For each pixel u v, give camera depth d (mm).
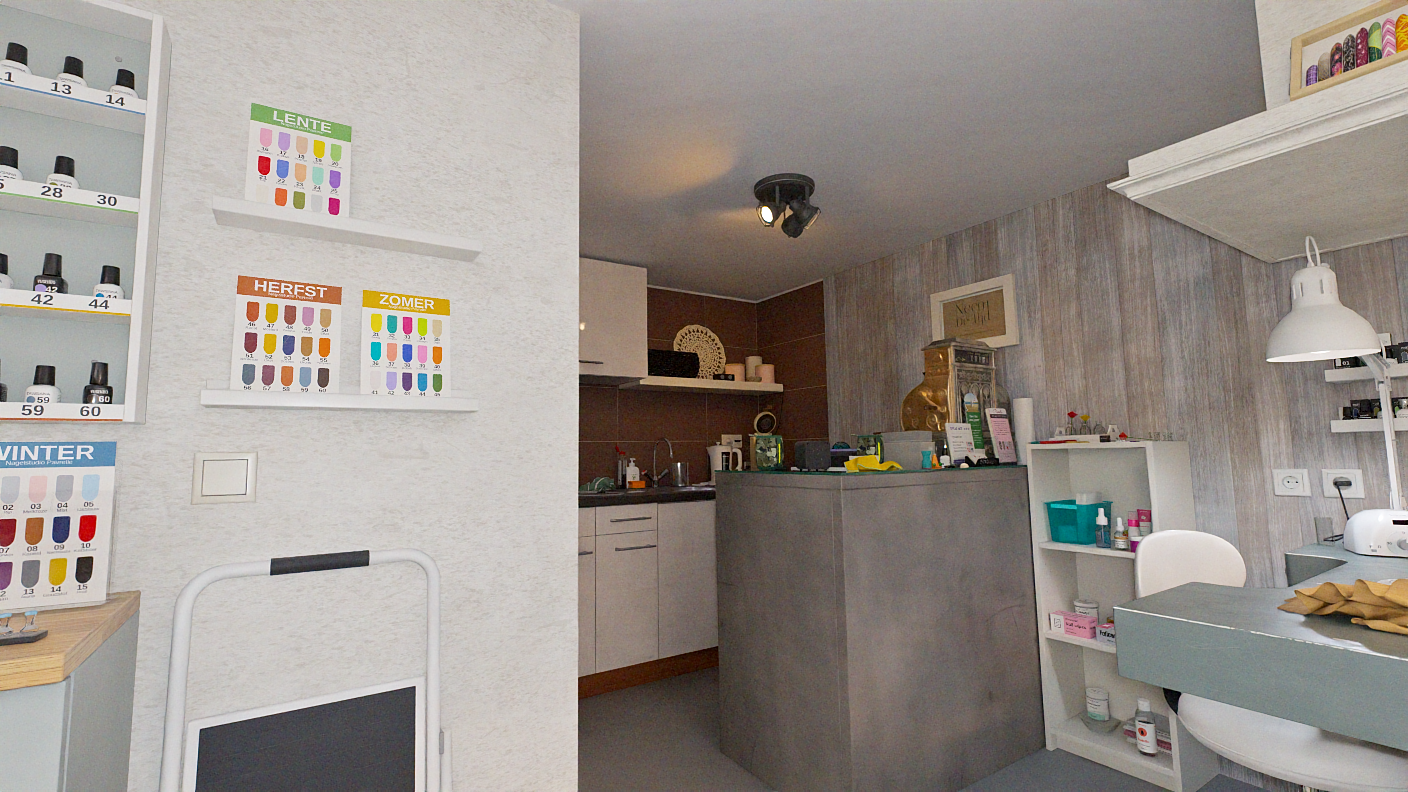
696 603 2948
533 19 1343
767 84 1685
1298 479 1838
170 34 995
